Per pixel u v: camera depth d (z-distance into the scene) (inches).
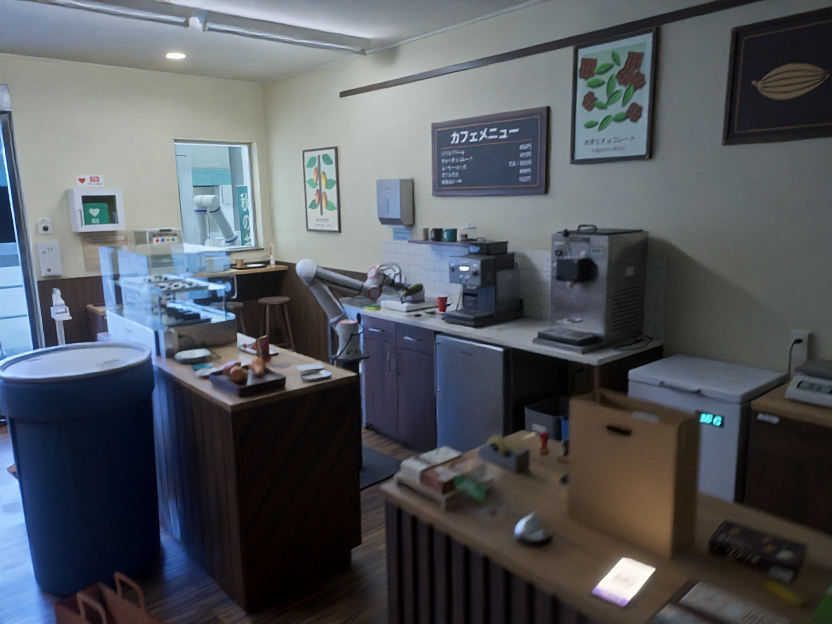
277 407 101.51
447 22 162.06
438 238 172.02
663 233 129.27
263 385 101.62
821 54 104.75
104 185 212.78
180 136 226.57
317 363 117.32
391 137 189.79
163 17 153.96
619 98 132.02
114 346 122.33
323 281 145.16
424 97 176.72
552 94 144.87
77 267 210.72
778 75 109.69
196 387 105.81
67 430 103.07
